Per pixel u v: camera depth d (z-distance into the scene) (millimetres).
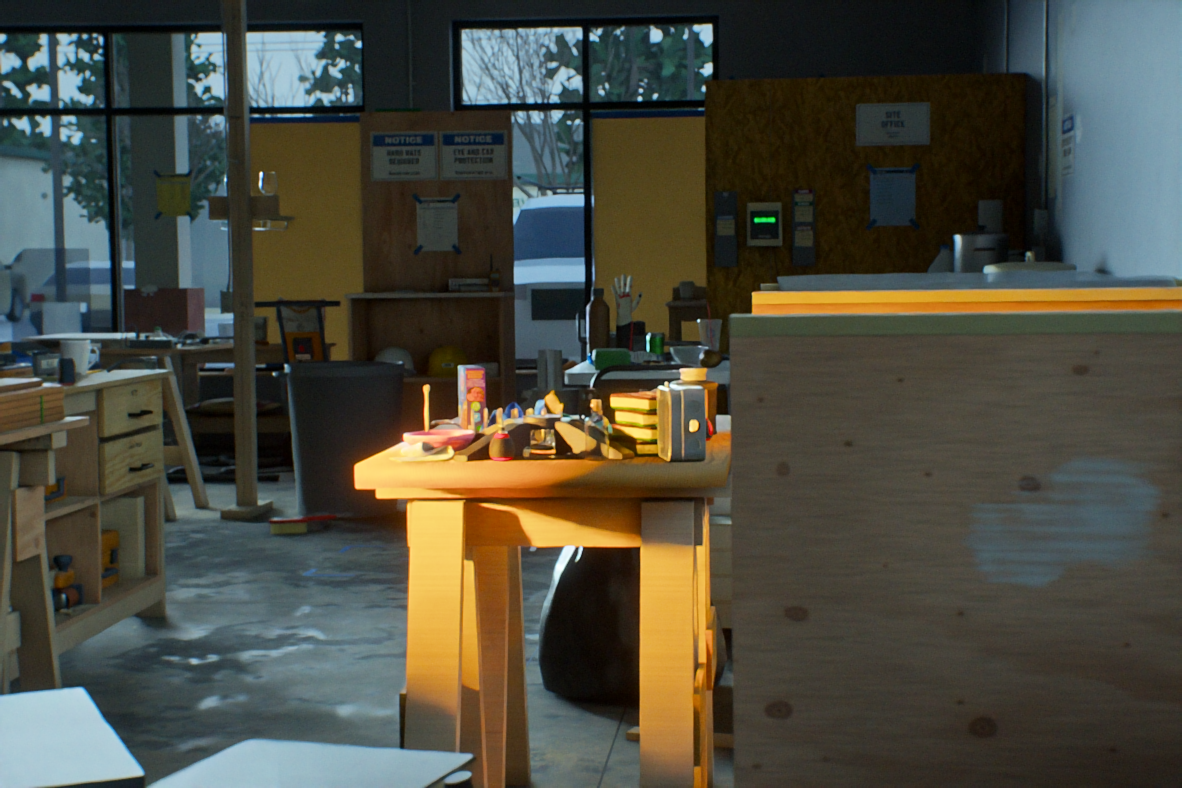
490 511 3509
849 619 1969
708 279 9859
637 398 3430
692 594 3407
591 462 3304
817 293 3658
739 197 9824
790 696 1978
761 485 1969
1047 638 1953
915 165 9739
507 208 10531
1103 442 1938
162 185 13071
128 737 4883
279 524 8597
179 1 12813
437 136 10542
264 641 6092
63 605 5861
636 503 3485
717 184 9830
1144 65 6616
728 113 9806
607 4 12575
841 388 1957
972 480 1951
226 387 12925
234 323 9227
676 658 3389
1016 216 9712
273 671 5636
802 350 1959
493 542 3511
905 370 1951
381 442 9090
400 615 6505
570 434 3425
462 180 10543
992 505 1950
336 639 6103
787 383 1962
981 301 3634
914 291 3644
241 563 7719
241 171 9187
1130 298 3610
